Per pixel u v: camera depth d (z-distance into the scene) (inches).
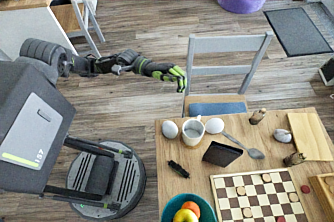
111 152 45.92
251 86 68.24
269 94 66.24
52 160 21.26
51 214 52.42
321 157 26.75
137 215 51.05
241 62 73.71
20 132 16.50
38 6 50.43
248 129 29.97
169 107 66.17
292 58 73.14
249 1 82.10
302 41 76.66
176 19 88.01
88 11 69.95
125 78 73.40
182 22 86.78
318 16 83.29
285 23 82.14
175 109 65.66
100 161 43.76
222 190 25.65
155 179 55.13
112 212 42.87
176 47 79.58
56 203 53.67
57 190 36.58
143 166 52.63
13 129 15.78
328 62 64.67
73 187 45.88
